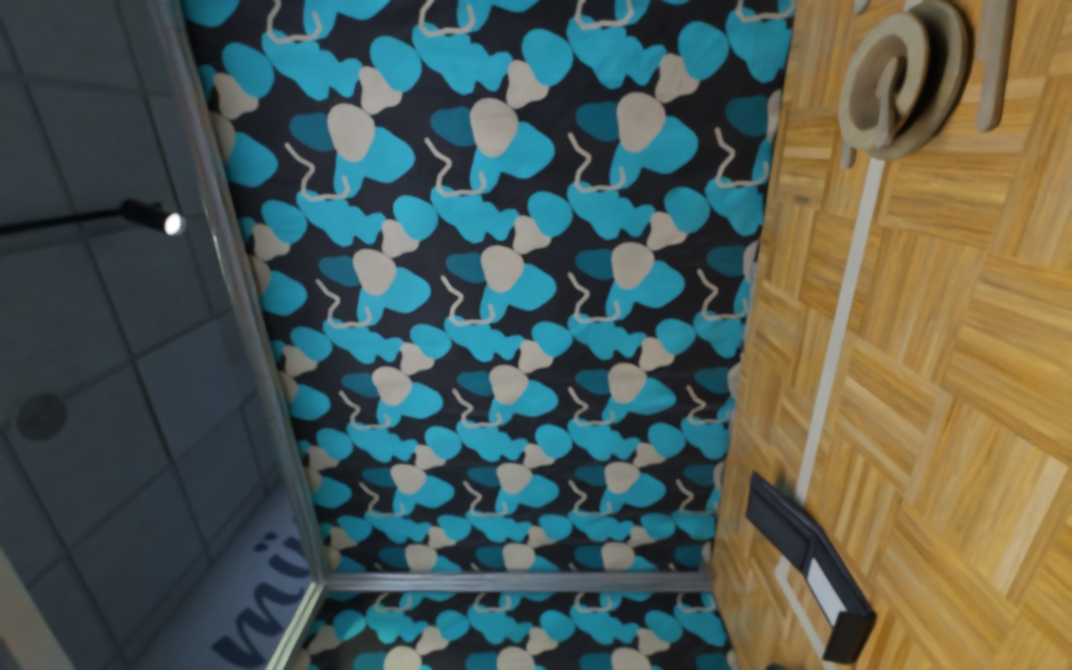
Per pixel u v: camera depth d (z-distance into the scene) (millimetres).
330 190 770
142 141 2450
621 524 1031
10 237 1838
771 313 741
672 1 656
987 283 376
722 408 905
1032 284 341
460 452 956
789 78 673
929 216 432
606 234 778
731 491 921
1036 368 340
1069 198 316
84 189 2137
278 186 771
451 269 821
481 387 906
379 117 729
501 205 778
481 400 911
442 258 811
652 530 1028
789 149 677
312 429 955
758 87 699
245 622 2530
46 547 1946
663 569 1063
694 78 698
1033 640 346
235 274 789
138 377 2405
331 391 918
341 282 836
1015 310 354
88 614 2116
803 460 656
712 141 730
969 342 393
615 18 664
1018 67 348
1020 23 346
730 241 782
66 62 2068
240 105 729
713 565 1033
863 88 480
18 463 1858
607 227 776
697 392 891
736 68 691
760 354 783
